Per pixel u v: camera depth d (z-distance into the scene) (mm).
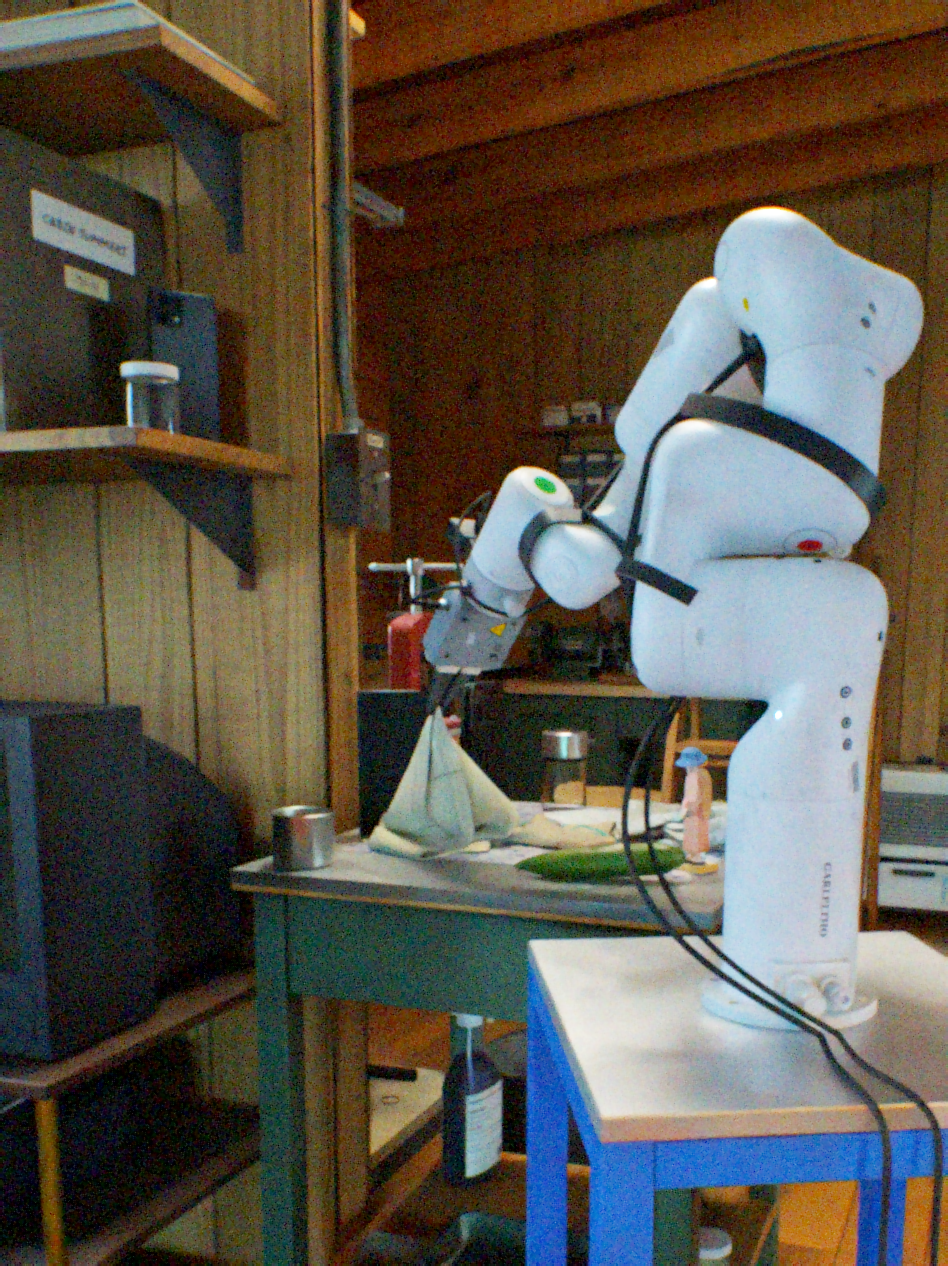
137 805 1288
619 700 4378
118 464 1377
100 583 1600
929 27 3008
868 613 819
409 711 1511
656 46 3206
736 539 885
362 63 2995
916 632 4465
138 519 1562
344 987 1317
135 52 1226
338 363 1483
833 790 840
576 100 3296
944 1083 758
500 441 4884
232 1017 1630
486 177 3883
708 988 909
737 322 969
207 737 1577
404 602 5130
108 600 1596
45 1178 1174
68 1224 1305
